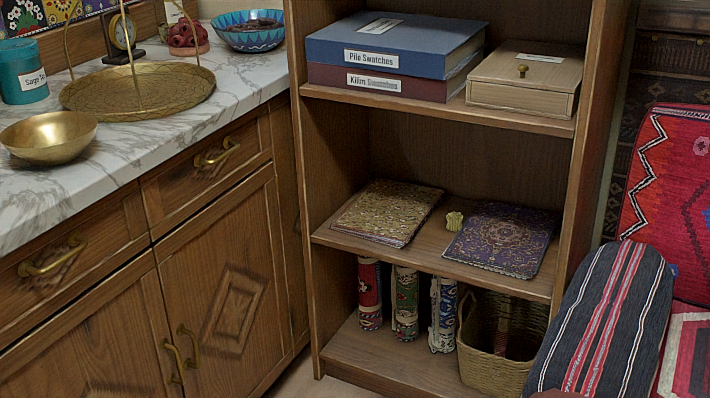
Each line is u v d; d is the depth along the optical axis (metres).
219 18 1.624
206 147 1.301
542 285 1.408
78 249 1.014
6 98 1.333
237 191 1.411
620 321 1.084
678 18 1.276
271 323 1.666
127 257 1.162
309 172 1.549
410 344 1.812
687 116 1.315
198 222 1.316
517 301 1.767
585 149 1.197
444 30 1.404
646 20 1.304
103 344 1.163
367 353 1.787
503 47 1.417
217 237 1.393
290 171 1.598
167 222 1.235
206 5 1.873
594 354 1.017
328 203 1.666
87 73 1.496
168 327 1.302
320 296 1.733
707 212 1.292
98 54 1.593
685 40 1.303
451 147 1.692
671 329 1.301
